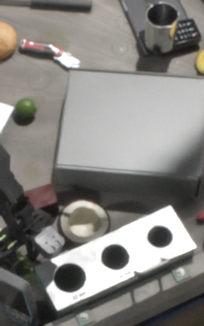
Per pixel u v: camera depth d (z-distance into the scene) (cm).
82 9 200.4
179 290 164.8
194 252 171.4
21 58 196.6
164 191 175.2
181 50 193.4
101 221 170.0
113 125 176.4
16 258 164.0
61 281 170.8
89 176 174.2
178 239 161.7
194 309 219.5
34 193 174.8
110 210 177.3
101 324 161.9
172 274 162.2
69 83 182.2
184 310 213.2
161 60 192.7
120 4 200.8
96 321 159.6
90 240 168.1
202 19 196.8
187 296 170.5
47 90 192.0
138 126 175.7
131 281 161.6
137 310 164.2
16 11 202.9
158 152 172.5
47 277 160.8
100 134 175.7
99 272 160.3
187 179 169.4
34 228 160.5
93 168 172.2
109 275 159.8
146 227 163.4
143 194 177.7
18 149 185.9
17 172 183.4
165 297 164.8
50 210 175.8
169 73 190.9
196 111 176.0
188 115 175.8
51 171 182.7
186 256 163.0
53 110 189.5
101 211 171.2
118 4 201.0
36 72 194.5
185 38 190.2
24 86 193.1
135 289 161.6
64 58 193.8
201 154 171.4
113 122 176.8
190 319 218.4
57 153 175.1
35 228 163.5
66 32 198.7
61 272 169.0
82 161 173.2
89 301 161.1
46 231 157.0
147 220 164.0
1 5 204.2
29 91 192.3
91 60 194.5
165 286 161.3
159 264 156.2
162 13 187.0
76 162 173.3
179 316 219.1
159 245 172.2
